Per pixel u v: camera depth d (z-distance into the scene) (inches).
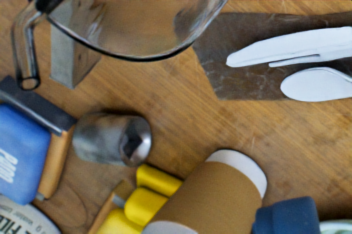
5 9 22.57
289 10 18.22
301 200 5.98
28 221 28.01
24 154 23.98
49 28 22.25
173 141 22.93
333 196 21.41
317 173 21.13
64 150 24.75
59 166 25.40
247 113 20.89
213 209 20.14
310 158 20.90
